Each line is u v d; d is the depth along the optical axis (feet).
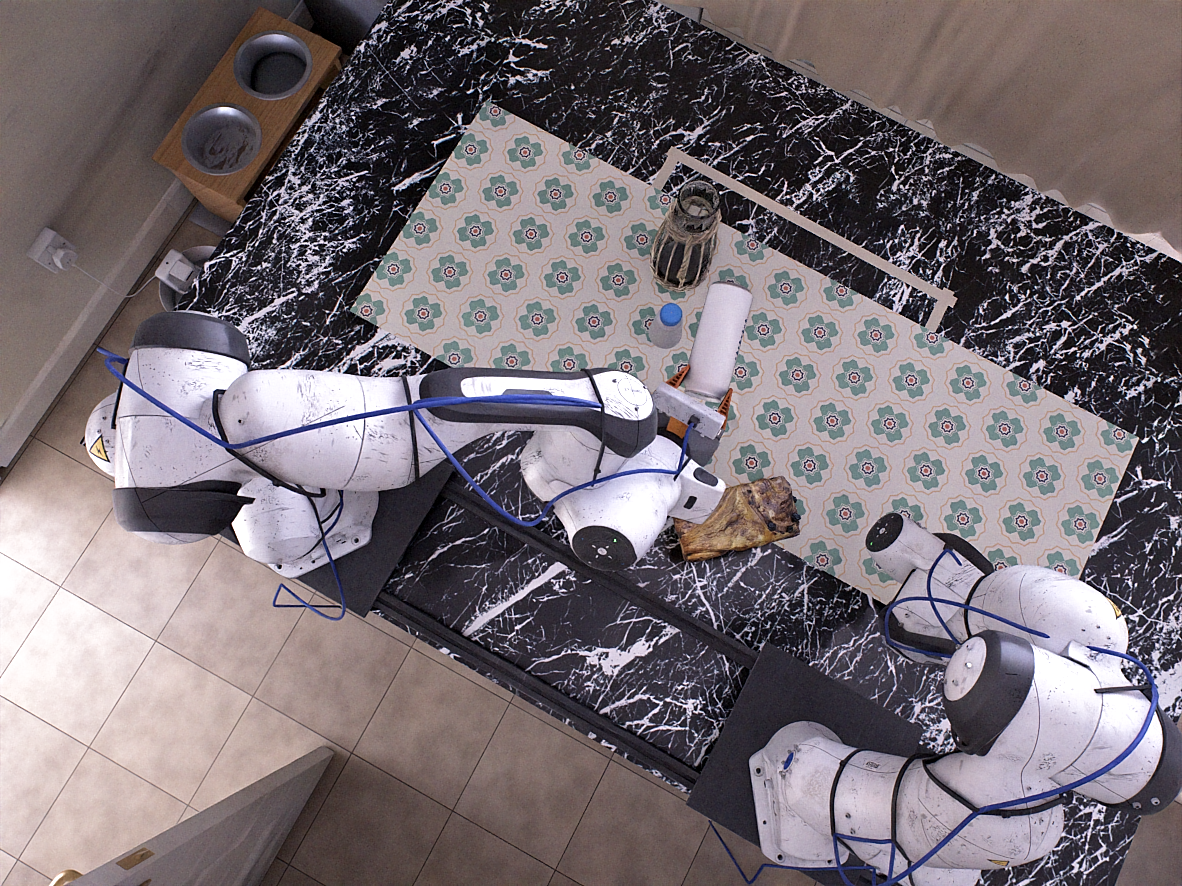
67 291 7.340
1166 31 4.035
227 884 6.041
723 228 5.211
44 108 6.242
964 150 5.909
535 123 5.337
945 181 5.322
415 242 5.145
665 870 7.088
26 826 7.043
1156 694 2.552
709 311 3.898
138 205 7.626
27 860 6.991
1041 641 2.734
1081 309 5.171
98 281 7.396
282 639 7.390
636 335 5.059
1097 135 4.722
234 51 7.420
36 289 7.010
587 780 7.216
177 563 7.500
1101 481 4.946
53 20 5.964
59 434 7.706
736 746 4.498
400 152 5.275
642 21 5.501
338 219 5.175
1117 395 5.066
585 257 5.152
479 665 4.570
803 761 3.361
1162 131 4.505
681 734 4.618
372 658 7.376
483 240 5.158
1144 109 4.478
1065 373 5.086
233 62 7.399
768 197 5.272
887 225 5.253
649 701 4.649
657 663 4.690
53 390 7.707
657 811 7.179
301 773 6.323
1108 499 4.926
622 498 2.946
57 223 6.875
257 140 7.243
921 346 5.087
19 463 7.645
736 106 5.394
